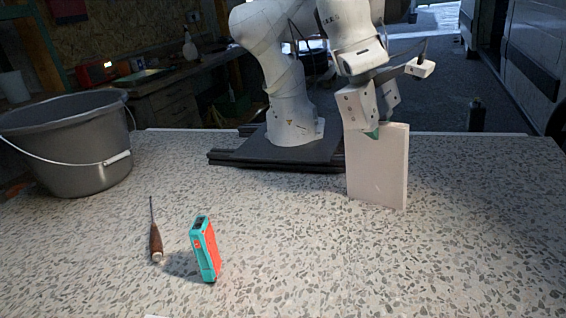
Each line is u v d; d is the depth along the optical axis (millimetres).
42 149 828
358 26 568
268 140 1022
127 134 1002
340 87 4648
